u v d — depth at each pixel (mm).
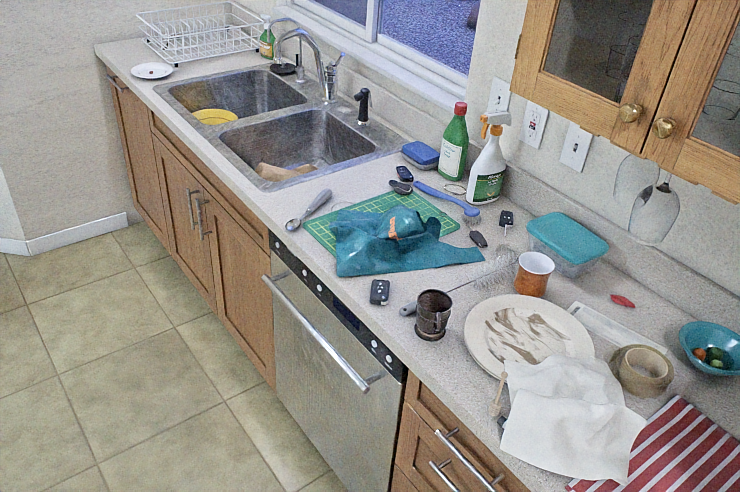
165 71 2320
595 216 1547
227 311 2340
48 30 2406
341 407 1710
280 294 1657
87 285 2702
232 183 1763
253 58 2506
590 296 1452
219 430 2156
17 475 1975
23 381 2270
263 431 2165
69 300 2621
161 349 2436
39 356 2368
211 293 2407
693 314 1413
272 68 2400
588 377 1198
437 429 1336
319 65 2101
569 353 1276
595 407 1082
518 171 1706
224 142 2003
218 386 2309
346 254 1453
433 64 1997
